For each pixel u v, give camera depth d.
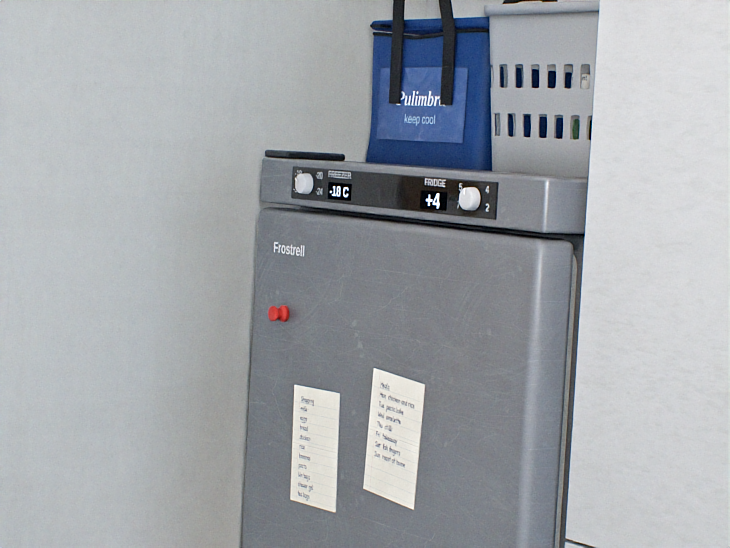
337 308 2.320
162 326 2.999
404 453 2.196
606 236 1.967
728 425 1.817
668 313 1.888
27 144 2.842
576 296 2.046
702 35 1.852
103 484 2.965
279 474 2.431
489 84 2.340
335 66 3.138
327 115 3.138
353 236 2.292
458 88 2.368
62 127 2.872
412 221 2.303
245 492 2.502
